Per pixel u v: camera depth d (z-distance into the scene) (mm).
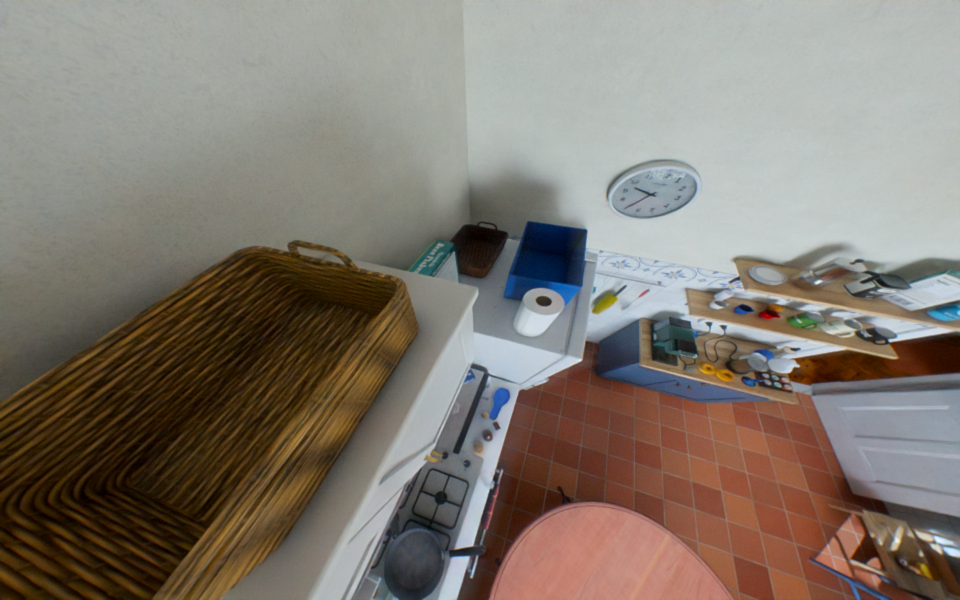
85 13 219
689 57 669
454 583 1044
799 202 905
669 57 679
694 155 867
